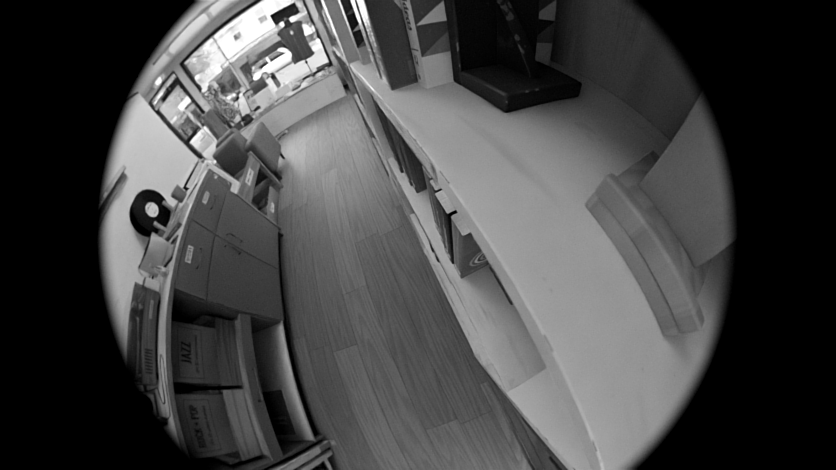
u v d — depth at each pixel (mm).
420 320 1046
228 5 869
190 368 444
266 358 950
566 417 114
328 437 764
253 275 982
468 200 105
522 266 84
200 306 576
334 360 1005
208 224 739
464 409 778
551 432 106
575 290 73
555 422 117
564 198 94
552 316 71
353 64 305
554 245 84
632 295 62
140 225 444
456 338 966
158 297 381
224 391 480
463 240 226
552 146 113
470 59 147
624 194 61
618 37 86
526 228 91
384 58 157
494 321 324
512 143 120
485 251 103
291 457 503
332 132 2172
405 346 992
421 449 694
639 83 100
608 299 66
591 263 76
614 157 100
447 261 394
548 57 173
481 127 133
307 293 1241
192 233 613
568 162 105
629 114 121
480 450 641
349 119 2243
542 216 92
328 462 624
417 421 782
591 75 155
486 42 134
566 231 86
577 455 61
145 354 215
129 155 381
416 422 780
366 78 234
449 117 145
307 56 2127
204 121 1813
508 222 95
